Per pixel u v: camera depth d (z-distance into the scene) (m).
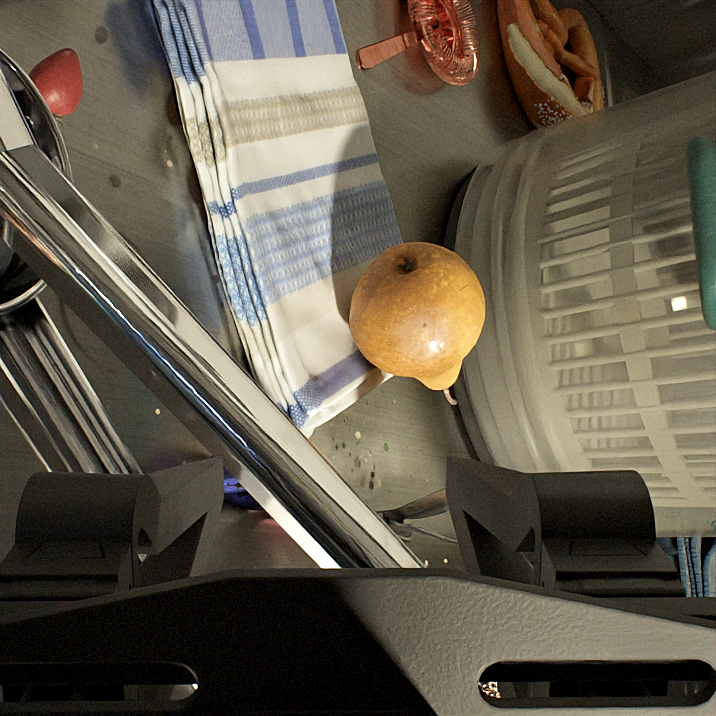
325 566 0.314
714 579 1.092
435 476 0.706
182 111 0.541
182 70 0.537
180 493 0.221
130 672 0.166
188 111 0.538
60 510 0.188
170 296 0.329
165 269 0.524
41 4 0.483
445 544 0.703
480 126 0.839
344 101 0.652
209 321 0.545
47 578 0.175
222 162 0.541
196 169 0.547
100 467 0.372
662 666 0.168
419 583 0.148
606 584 0.174
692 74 1.242
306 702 0.152
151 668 0.166
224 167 0.543
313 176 0.620
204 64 0.534
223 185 0.544
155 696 0.205
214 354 0.324
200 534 0.241
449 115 0.798
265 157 0.584
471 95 0.834
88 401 0.369
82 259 0.320
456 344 0.580
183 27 0.530
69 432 0.371
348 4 0.703
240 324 0.556
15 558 0.181
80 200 0.332
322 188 0.624
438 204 0.764
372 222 0.661
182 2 0.526
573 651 0.151
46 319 0.367
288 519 0.314
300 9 0.624
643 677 0.168
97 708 0.152
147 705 0.153
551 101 0.892
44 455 0.351
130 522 0.187
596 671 0.168
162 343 0.317
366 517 0.317
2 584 0.174
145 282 0.326
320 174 0.626
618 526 0.189
